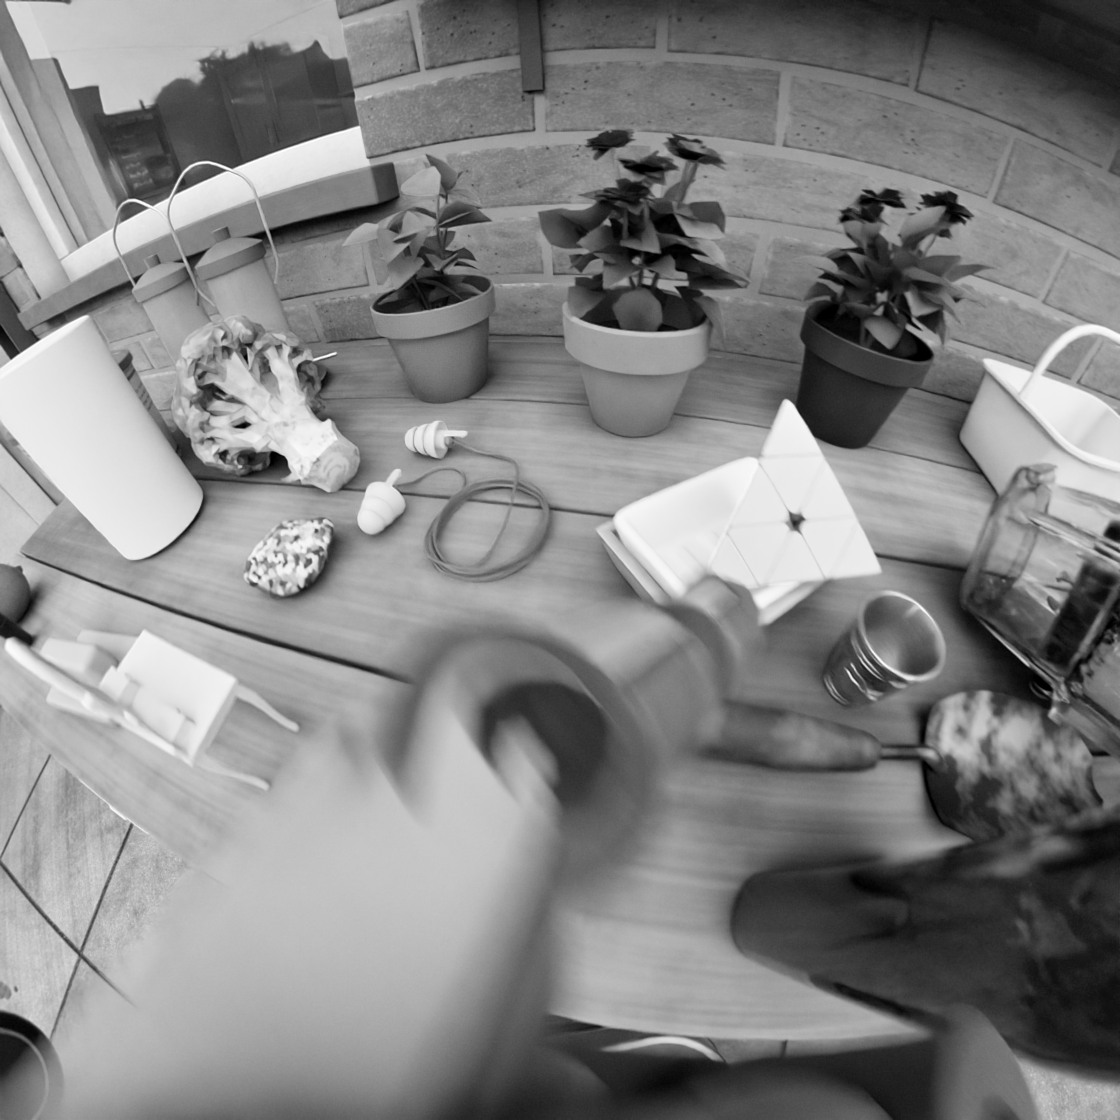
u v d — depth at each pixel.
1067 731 0.160
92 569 0.299
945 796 0.162
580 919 0.155
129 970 0.632
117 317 0.523
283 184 0.424
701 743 0.181
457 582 0.270
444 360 0.363
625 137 0.214
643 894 0.160
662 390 0.309
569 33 0.230
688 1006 0.128
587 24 0.222
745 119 0.262
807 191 0.296
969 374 0.369
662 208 0.226
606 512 0.303
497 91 0.279
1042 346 0.307
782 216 0.321
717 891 0.157
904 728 0.192
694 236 0.229
